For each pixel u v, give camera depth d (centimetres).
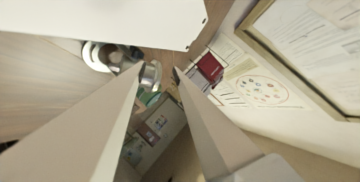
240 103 148.1
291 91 74.8
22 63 9.4
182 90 6.5
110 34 7.2
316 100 63.4
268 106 107.4
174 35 15.1
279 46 57.4
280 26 50.4
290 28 48.2
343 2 33.1
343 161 88.4
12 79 9.6
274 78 77.2
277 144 148.8
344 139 72.2
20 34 8.2
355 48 38.6
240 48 79.2
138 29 9.0
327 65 48.4
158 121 713.4
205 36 62.6
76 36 5.6
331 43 42.2
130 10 7.1
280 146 143.5
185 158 352.5
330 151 90.9
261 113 127.9
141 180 572.0
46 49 10.2
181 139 552.1
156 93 31.0
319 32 42.4
